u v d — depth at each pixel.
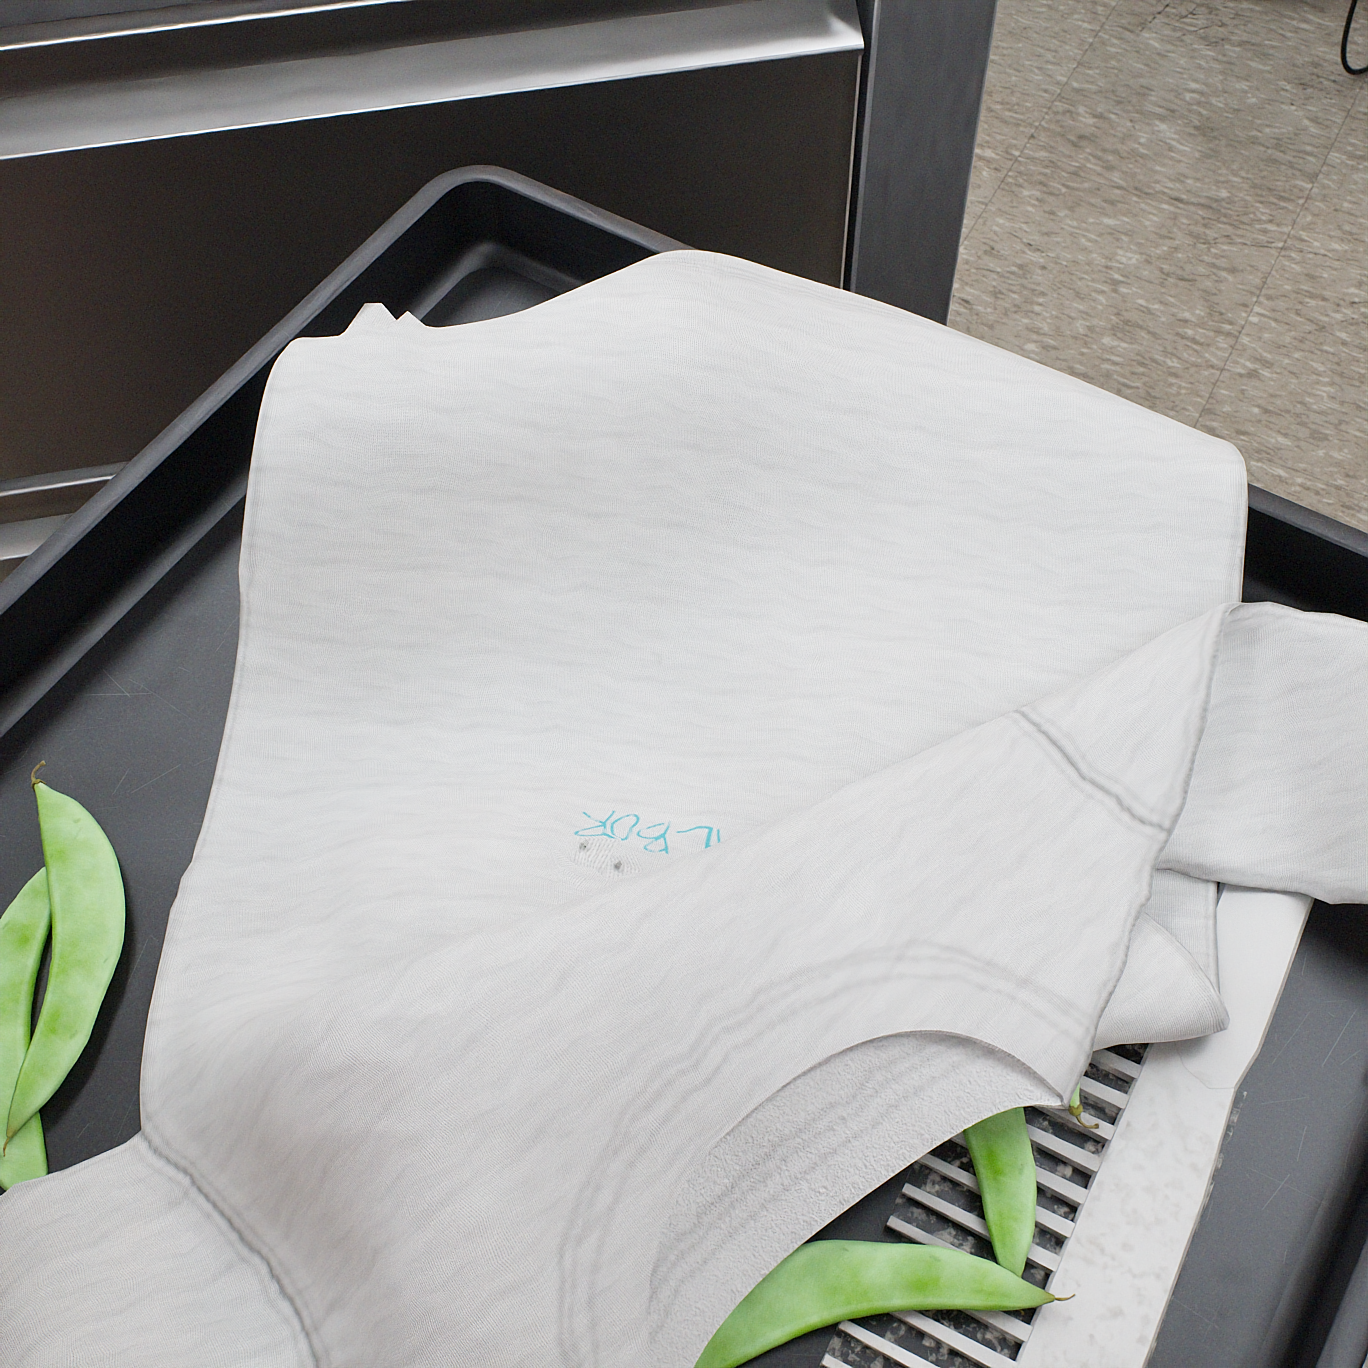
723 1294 0.349
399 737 0.436
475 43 0.637
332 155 0.645
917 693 0.431
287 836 0.422
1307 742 0.414
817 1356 0.357
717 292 0.453
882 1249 0.361
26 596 0.441
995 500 0.458
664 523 0.440
